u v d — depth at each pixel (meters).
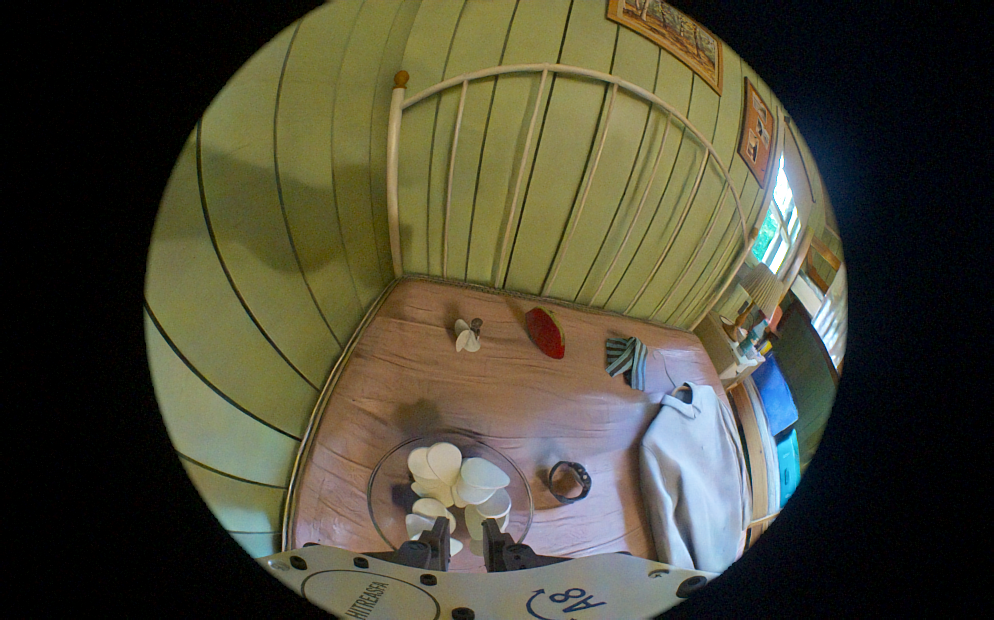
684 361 0.480
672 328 0.638
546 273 0.646
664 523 0.109
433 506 0.172
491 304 0.525
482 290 0.590
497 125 0.357
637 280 0.620
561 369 0.410
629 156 0.356
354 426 0.242
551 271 0.640
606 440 0.294
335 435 0.218
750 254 0.410
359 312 0.492
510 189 0.475
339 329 0.405
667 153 0.311
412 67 0.220
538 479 0.238
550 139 0.370
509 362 0.404
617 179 0.410
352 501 0.147
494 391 0.351
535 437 0.294
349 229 0.371
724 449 0.196
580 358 0.439
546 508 0.198
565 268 0.626
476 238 0.583
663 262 0.552
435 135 0.376
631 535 0.131
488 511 0.166
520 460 0.261
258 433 0.120
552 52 0.186
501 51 0.199
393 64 0.188
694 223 0.425
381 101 0.255
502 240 0.581
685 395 0.364
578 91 0.262
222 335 0.087
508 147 0.396
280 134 0.091
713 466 0.184
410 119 0.338
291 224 0.200
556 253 0.601
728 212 0.341
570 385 0.382
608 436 0.300
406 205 0.516
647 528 0.132
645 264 0.572
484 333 0.450
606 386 0.389
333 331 0.380
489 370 0.383
